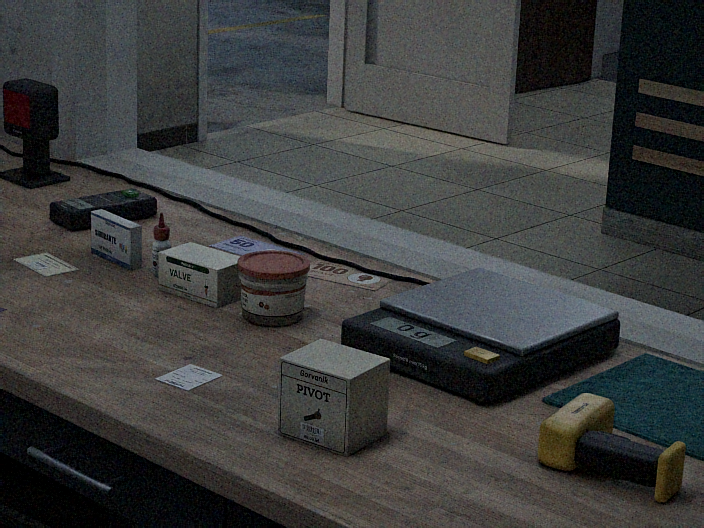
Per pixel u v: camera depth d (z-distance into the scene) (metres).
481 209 6.339
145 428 2.041
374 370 1.993
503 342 2.193
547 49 8.318
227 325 2.386
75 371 2.204
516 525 1.835
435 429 2.070
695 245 5.838
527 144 7.315
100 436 2.104
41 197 2.955
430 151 7.136
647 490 1.930
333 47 7.806
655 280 5.620
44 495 3.114
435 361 2.178
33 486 3.147
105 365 2.227
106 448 2.151
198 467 1.979
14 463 3.568
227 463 1.956
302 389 1.999
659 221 5.928
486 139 7.323
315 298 2.508
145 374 2.203
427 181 6.684
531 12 8.166
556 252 5.870
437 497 1.892
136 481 2.121
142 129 6.904
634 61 5.866
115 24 3.186
